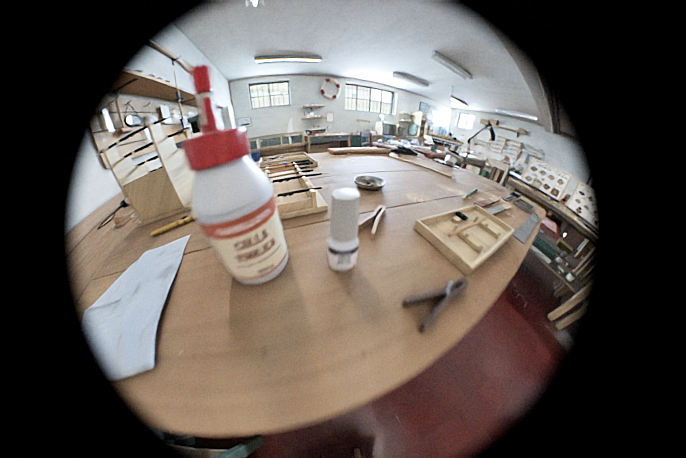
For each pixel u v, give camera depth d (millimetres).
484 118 3228
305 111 3203
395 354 81
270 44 1242
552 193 633
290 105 2996
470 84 1780
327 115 3426
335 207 99
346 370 76
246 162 84
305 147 3749
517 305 742
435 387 509
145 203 199
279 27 910
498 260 135
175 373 58
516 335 577
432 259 145
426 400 468
